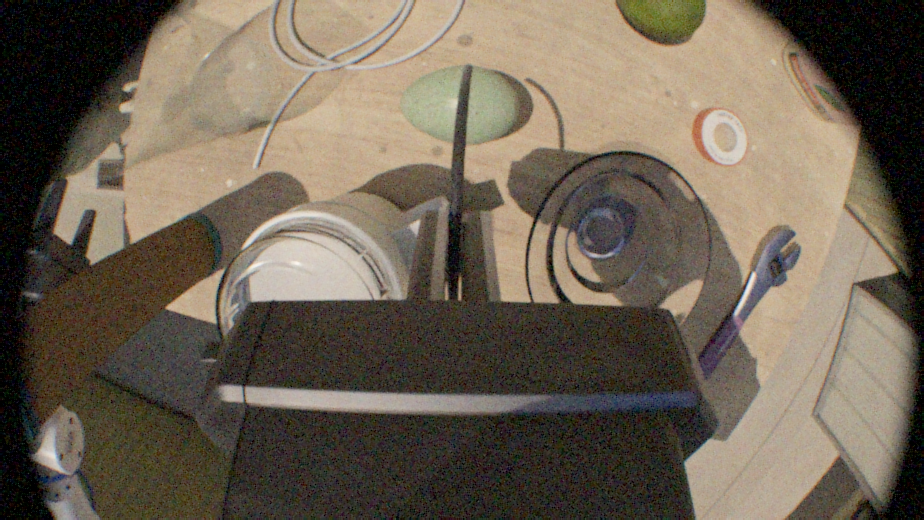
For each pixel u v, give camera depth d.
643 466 0.062
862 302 1.109
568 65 0.243
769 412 1.498
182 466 1.304
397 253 0.217
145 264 0.219
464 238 0.121
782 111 0.234
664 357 0.073
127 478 1.121
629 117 0.261
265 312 0.077
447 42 0.237
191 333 1.350
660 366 0.072
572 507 0.057
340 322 0.076
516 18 0.225
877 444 0.978
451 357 0.071
